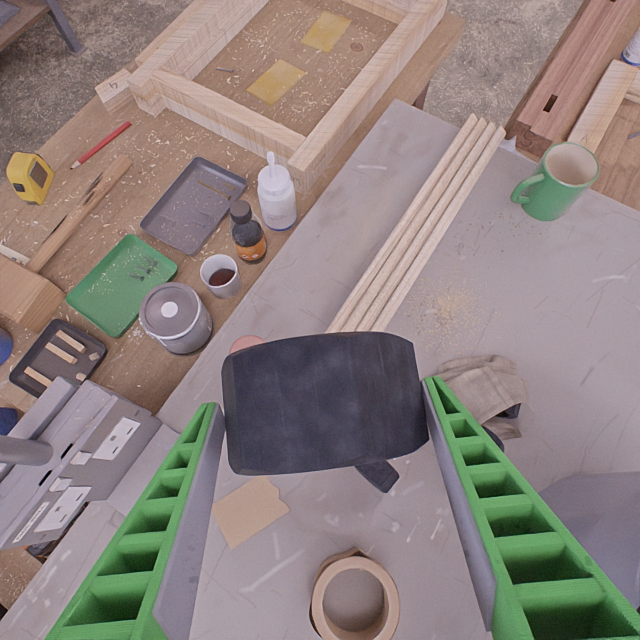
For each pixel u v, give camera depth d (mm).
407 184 776
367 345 109
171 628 82
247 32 1001
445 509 599
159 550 92
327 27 1004
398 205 762
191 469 107
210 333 741
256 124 823
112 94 899
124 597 85
